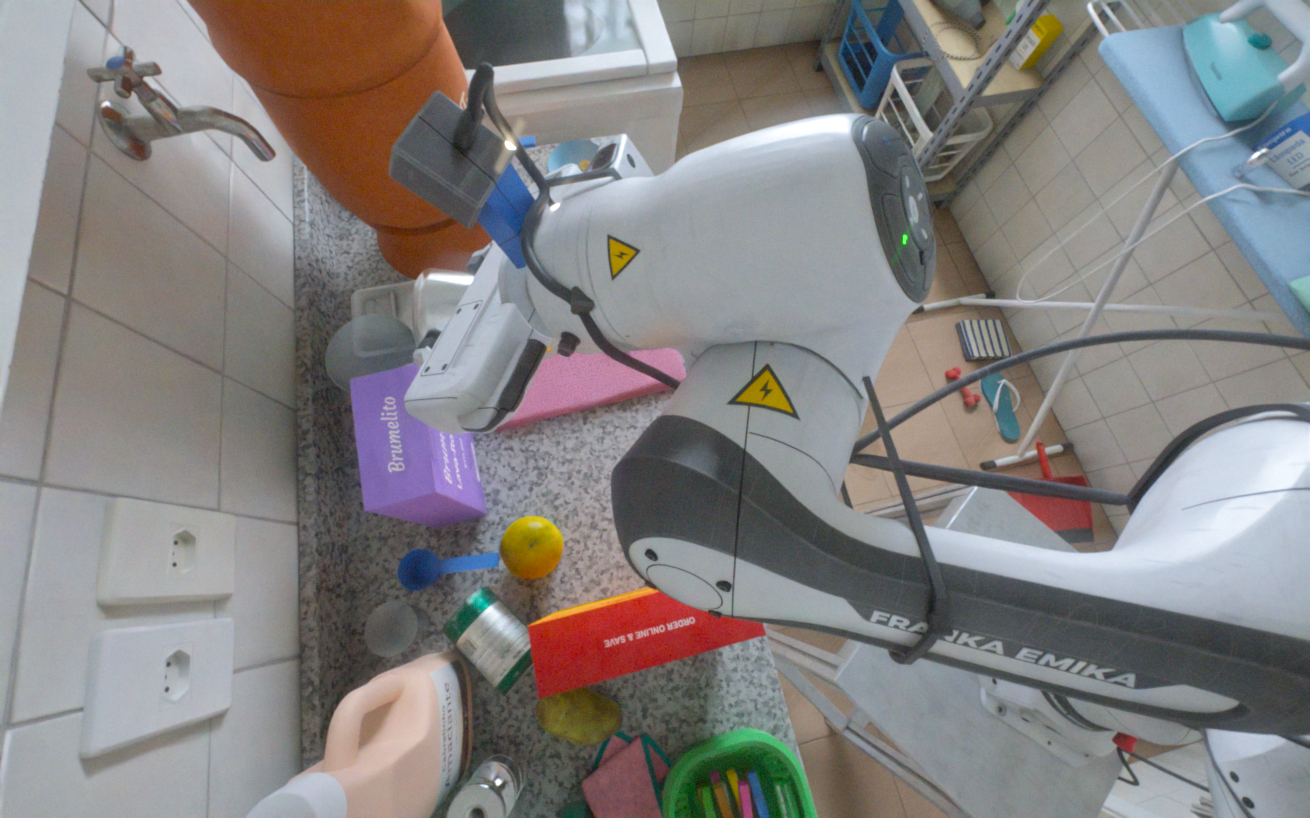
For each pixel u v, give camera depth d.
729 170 0.181
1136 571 0.157
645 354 0.753
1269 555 0.150
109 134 0.443
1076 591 0.155
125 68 0.411
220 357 0.525
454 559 0.624
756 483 0.180
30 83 0.145
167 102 0.446
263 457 0.559
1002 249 1.794
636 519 0.196
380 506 0.490
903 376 1.749
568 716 0.563
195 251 0.521
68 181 0.398
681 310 0.209
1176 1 1.188
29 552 0.322
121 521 0.374
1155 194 1.126
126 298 0.428
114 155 0.447
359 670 0.611
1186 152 0.959
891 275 0.166
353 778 0.374
